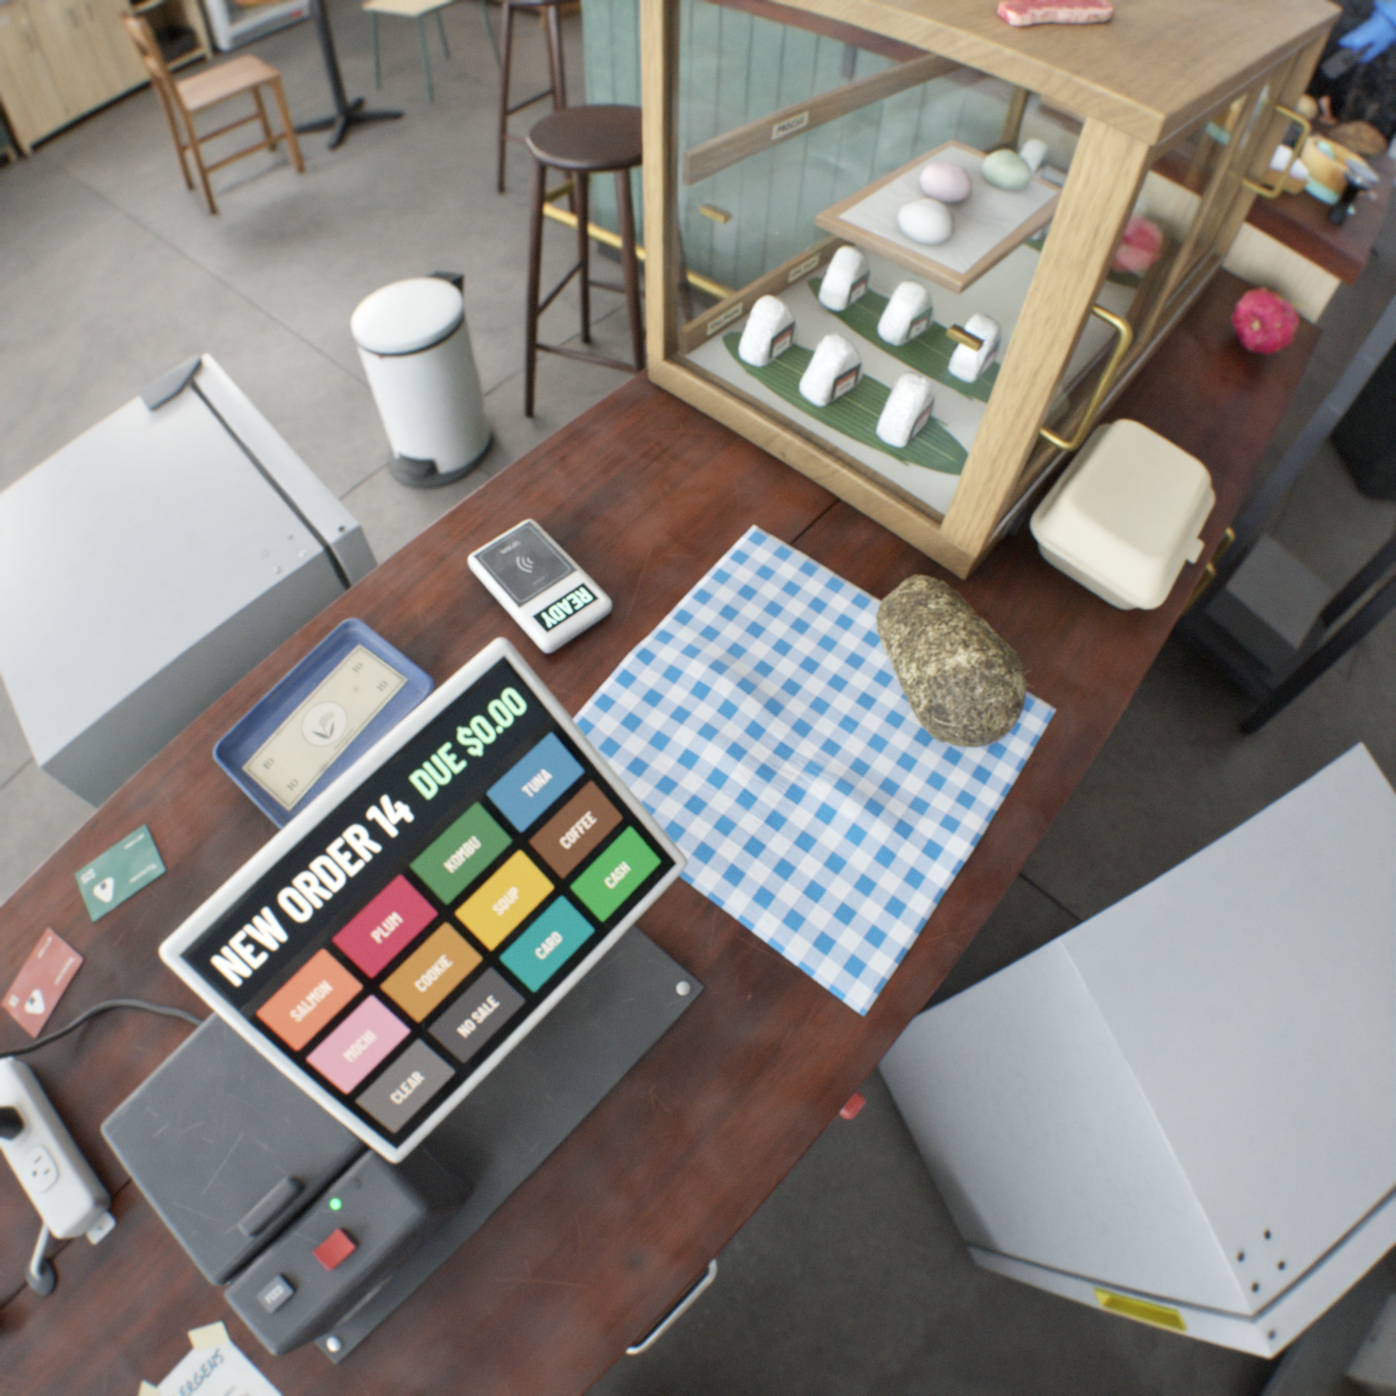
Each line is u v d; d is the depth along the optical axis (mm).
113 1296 478
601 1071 588
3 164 3320
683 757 715
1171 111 398
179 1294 487
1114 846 1649
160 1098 448
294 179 2913
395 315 1750
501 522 838
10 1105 508
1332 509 2162
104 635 841
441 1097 454
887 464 834
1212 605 1730
